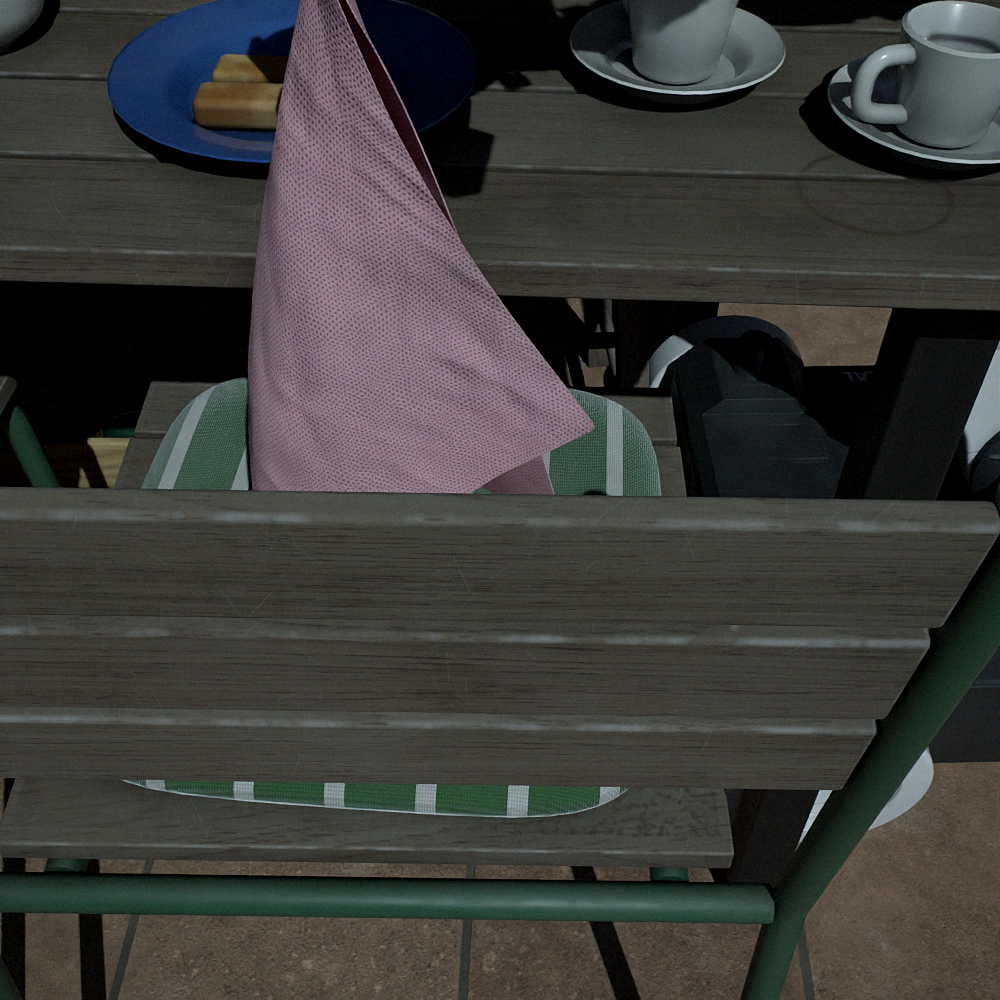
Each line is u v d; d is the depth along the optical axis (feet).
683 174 1.890
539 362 1.650
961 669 1.324
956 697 1.380
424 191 1.474
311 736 1.532
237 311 4.559
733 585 1.220
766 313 5.616
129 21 2.243
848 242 1.747
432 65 2.017
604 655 1.345
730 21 1.988
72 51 2.154
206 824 2.116
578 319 5.569
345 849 2.090
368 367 1.653
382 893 2.092
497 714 1.514
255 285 1.647
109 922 3.503
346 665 1.372
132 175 1.858
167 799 2.150
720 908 2.088
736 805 3.499
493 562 1.190
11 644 1.341
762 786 1.647
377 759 1.588
